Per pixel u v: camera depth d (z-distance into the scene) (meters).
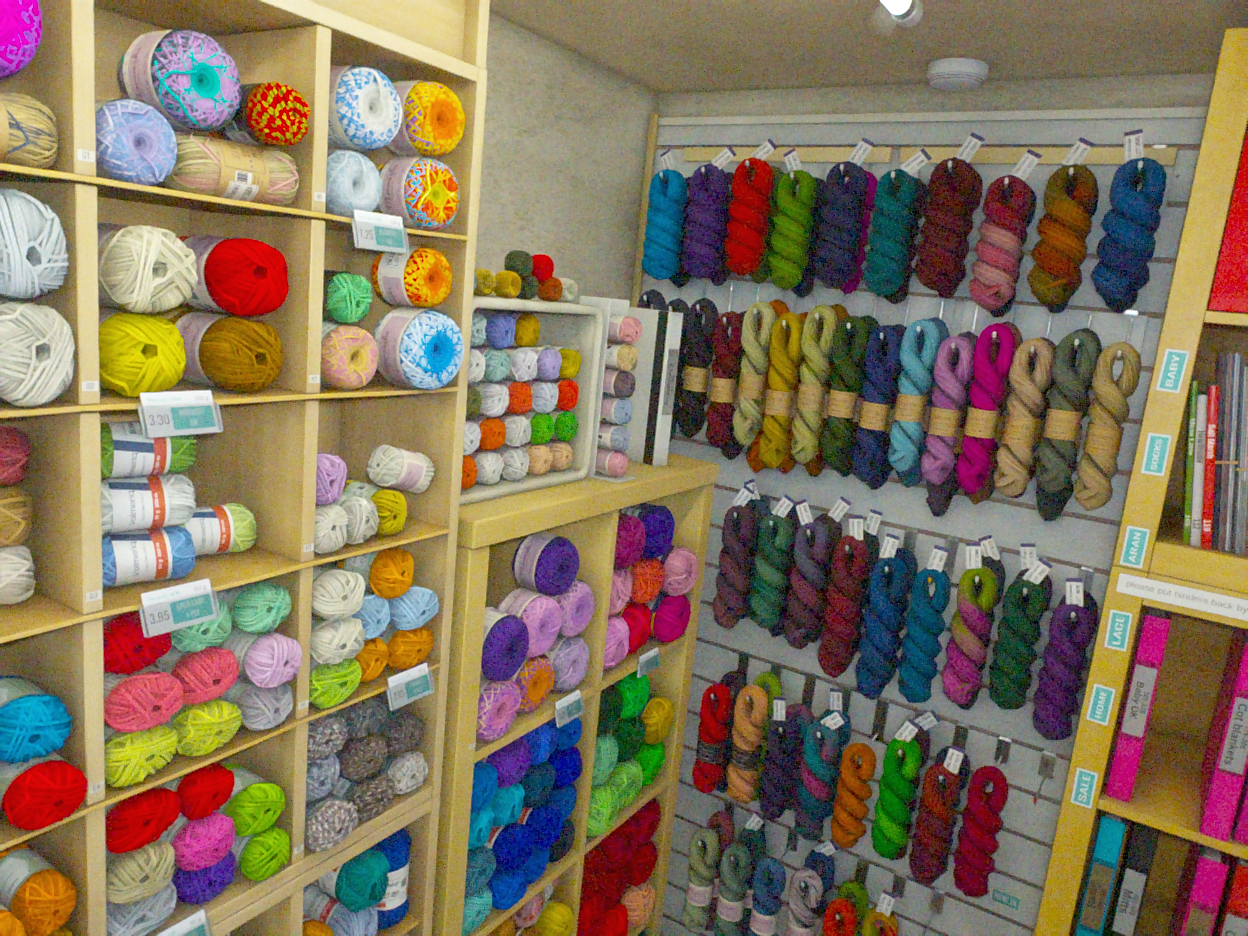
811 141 1.962
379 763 1.236
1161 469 1.343
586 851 1.763
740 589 2.018
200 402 0.894
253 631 1.025
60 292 0.802
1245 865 1.377
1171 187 1.614
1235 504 1.321
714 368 1.980
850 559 1.945
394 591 1.204
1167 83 1.618
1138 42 1.459
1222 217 1.270
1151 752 1.627
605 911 1.947
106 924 0.943
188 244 0.957
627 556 1.661
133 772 0.912
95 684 0.865
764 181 1.866
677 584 1.863
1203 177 1.277
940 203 1.668
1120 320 1.677
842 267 1.792
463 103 1.158
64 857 0.920
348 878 1.230
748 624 2.174
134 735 0.914
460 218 1.181
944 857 1.837
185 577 0.972
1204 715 1.680
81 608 0.844
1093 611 1.703
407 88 1.070
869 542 1.925
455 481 1.246
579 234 2.010
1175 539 1.390
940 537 1.909
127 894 0.928
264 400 0.961
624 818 1.880
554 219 1.925
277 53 0.976
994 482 1.779
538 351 1.506
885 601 1.817
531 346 1.462
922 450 1.849
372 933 1.290
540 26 1.709
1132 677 1.416
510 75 1.729
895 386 1.852
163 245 0.836
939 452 1.735
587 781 1.712
